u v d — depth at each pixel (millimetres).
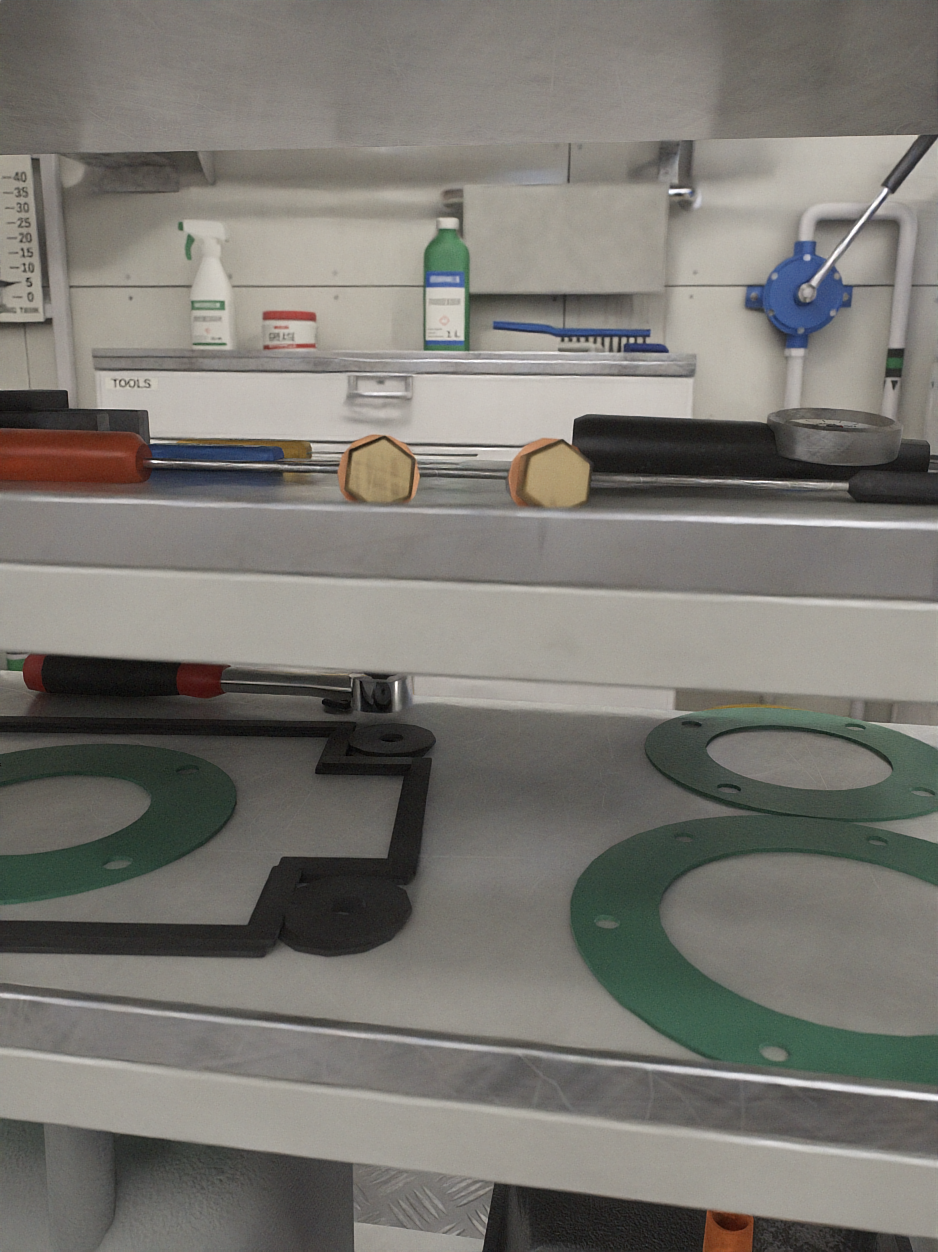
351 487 295
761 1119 227
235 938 298
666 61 343
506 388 1593
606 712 514
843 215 1811
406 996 278
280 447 465
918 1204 224
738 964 295
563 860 357
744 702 2090
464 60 344
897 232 1847
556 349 1988
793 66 347
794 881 344
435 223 1969
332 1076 242
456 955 298
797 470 389
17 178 2040
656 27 310
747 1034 261
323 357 1624
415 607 211
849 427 396
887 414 1873
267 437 1670
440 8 296
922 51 329
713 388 1959
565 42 325
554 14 299
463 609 209
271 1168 385
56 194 2042
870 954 301
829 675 201
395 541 209
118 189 2045
